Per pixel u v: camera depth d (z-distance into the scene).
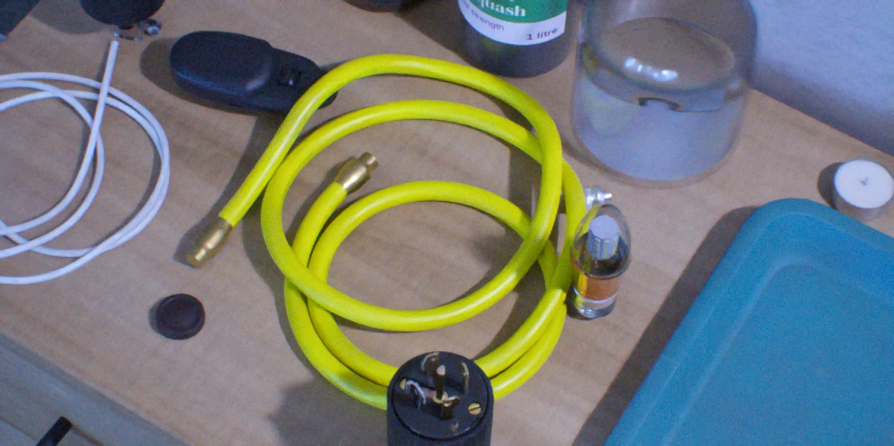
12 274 1.179
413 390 1.028
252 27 1.287
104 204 1.208
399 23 1.291
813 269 1.188
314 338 1.145
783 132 1.248
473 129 1.245
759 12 1.243
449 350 1.156
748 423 1.129
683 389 1.130
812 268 1.188
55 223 1.200
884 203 1.203
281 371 1.147
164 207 1.208
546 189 1.183
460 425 1.032
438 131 1.244
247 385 1.141
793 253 1.190
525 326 1.143
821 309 1.172
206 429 1.125
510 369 1.137
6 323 1.161
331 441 1.122
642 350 1.159
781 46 1.255
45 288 1.175
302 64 1.239
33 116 1.244
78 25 1.285
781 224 1.180
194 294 1.174
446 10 1.298
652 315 1.172
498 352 1.138
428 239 1.199
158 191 1.205
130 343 1.155
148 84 1.260
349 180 1.203
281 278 1.182
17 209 1.205
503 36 1.228
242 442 1.121
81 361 1.148
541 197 1.183
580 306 1.156
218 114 1.248
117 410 1.145
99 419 1.187
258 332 1.161
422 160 1.231
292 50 1.277
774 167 1.233
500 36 1.229
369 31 1.287
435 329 1.164
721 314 1.150
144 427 1.140
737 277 1.157
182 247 1.192
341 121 1.231
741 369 1.149
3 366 1.216
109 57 1.264
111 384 1.140
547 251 1.181
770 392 1.141
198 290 1.176
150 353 1.152
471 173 1.226
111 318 1.164
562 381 1.146
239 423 1.127
